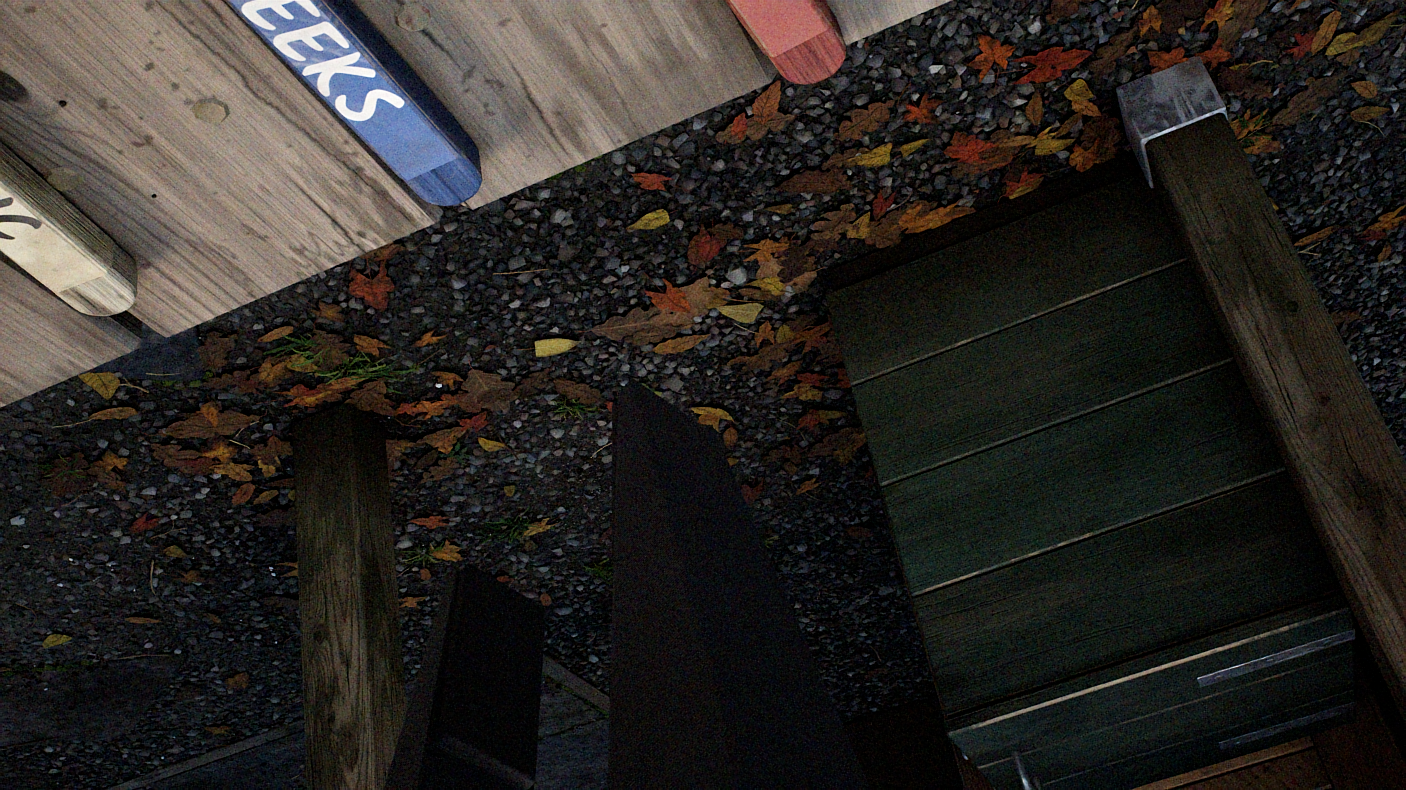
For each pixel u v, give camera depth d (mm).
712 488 166
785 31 356
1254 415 1545
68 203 371
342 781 1626
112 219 383
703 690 120
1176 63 1653
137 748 2669
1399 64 1741
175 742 2677
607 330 1868
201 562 2160
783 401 2096
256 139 369
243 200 386
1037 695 1486
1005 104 1667
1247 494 1510
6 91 342
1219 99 1611
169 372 1767
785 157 1665
